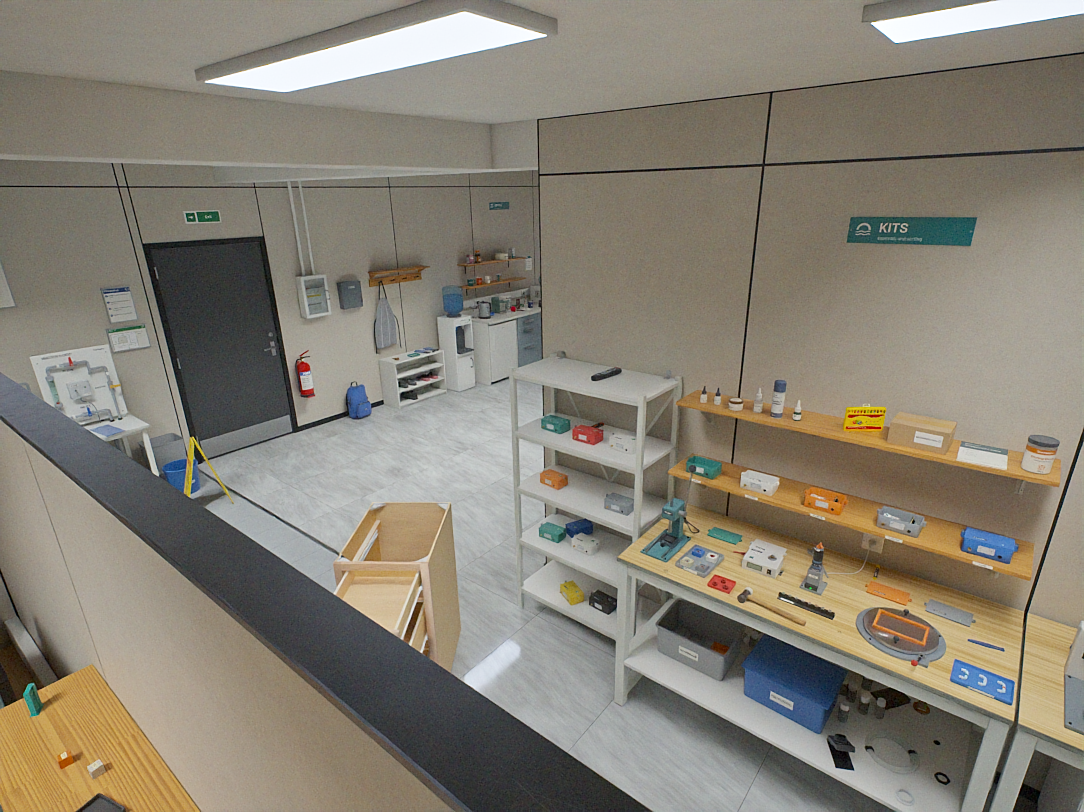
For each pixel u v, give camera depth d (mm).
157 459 5488
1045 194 2059
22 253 4725
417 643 2830
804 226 2555
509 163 3440
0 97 1886
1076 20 1535
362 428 6934
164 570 788
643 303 3148
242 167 5287
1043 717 1961
